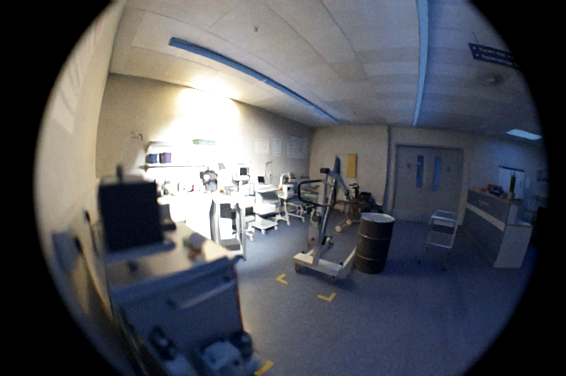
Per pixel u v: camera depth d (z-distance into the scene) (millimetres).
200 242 636
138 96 1712
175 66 1650
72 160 438
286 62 1840
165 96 2060
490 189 2809
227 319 694
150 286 399
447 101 2012
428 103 2328
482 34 496
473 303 1009
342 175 5211
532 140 1506
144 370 430
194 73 1936
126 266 455
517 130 1618
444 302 1225
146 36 928
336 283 1907
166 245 464
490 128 2279
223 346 549
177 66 1662
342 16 979
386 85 2113
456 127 3065
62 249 196
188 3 722
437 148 3783
